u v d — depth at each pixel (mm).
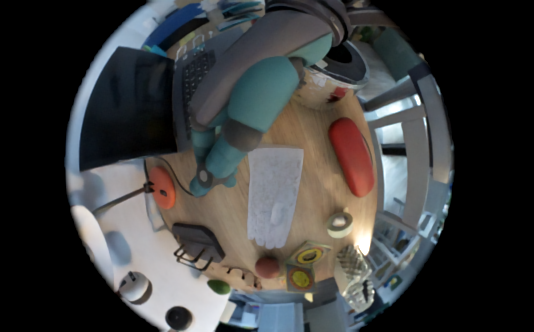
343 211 178
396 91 192
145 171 266
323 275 200
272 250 212
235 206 213
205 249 214
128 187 180
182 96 195
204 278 273
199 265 267
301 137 184
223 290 207
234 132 50
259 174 197
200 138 62
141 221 185
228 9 123
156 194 223
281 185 194
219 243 232
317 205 189
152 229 212
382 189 224
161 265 159
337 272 166
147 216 216
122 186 157
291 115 183
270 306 1122
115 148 74
